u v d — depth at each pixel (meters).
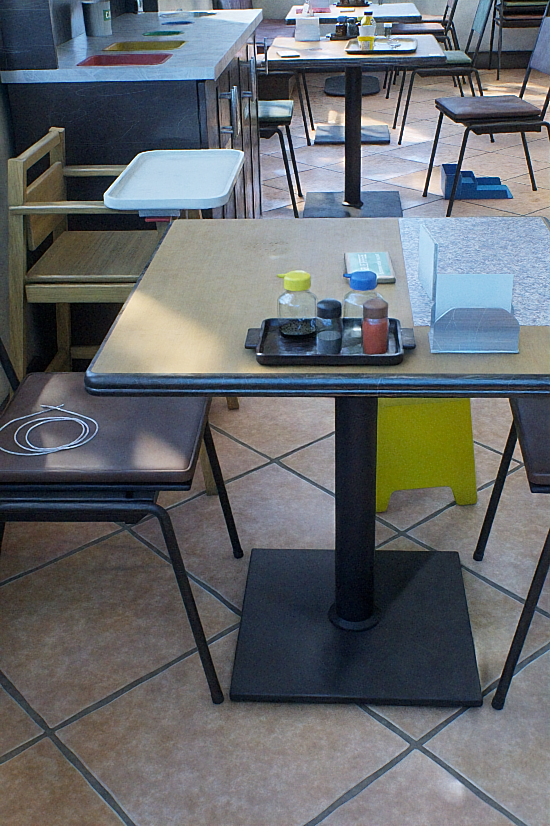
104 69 2.494
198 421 1.756
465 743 1.676
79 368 2.887
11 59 2.500
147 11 3.819
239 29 3.202
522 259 1.699
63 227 2.553
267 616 1.952
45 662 1.887
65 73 2.505
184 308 1.539
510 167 5.242
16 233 2.190
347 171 4.514
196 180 2.285
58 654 1.907
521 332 1.416
